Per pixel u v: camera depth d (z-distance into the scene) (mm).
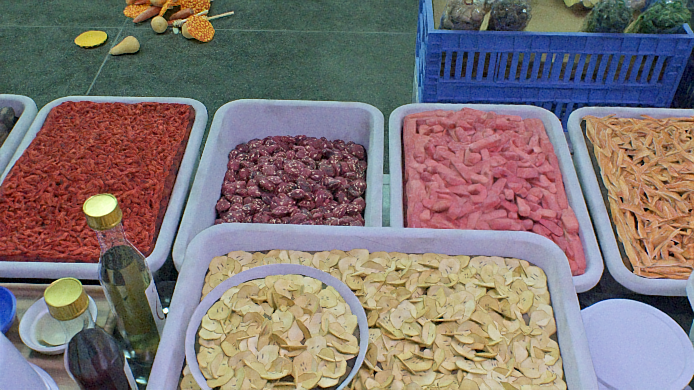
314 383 606
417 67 1621
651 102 1398
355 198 994
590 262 848
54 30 2990
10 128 1065
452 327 671
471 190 902
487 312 688
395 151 996
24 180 927
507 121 1047
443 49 1328
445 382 631
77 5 3148
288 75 2743
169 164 951
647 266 838
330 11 3109
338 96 2641
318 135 1107
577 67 1351
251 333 644
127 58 2831
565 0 1483
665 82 1361
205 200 949
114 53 2829
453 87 1395
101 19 3058
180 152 984
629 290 859
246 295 677
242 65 2794
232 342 637
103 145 966
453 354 652
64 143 985
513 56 1338
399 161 981
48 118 1049
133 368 771
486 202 892
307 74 2748
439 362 637
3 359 386
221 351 634
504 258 749
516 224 879
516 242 738
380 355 655
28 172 945
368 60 2821
